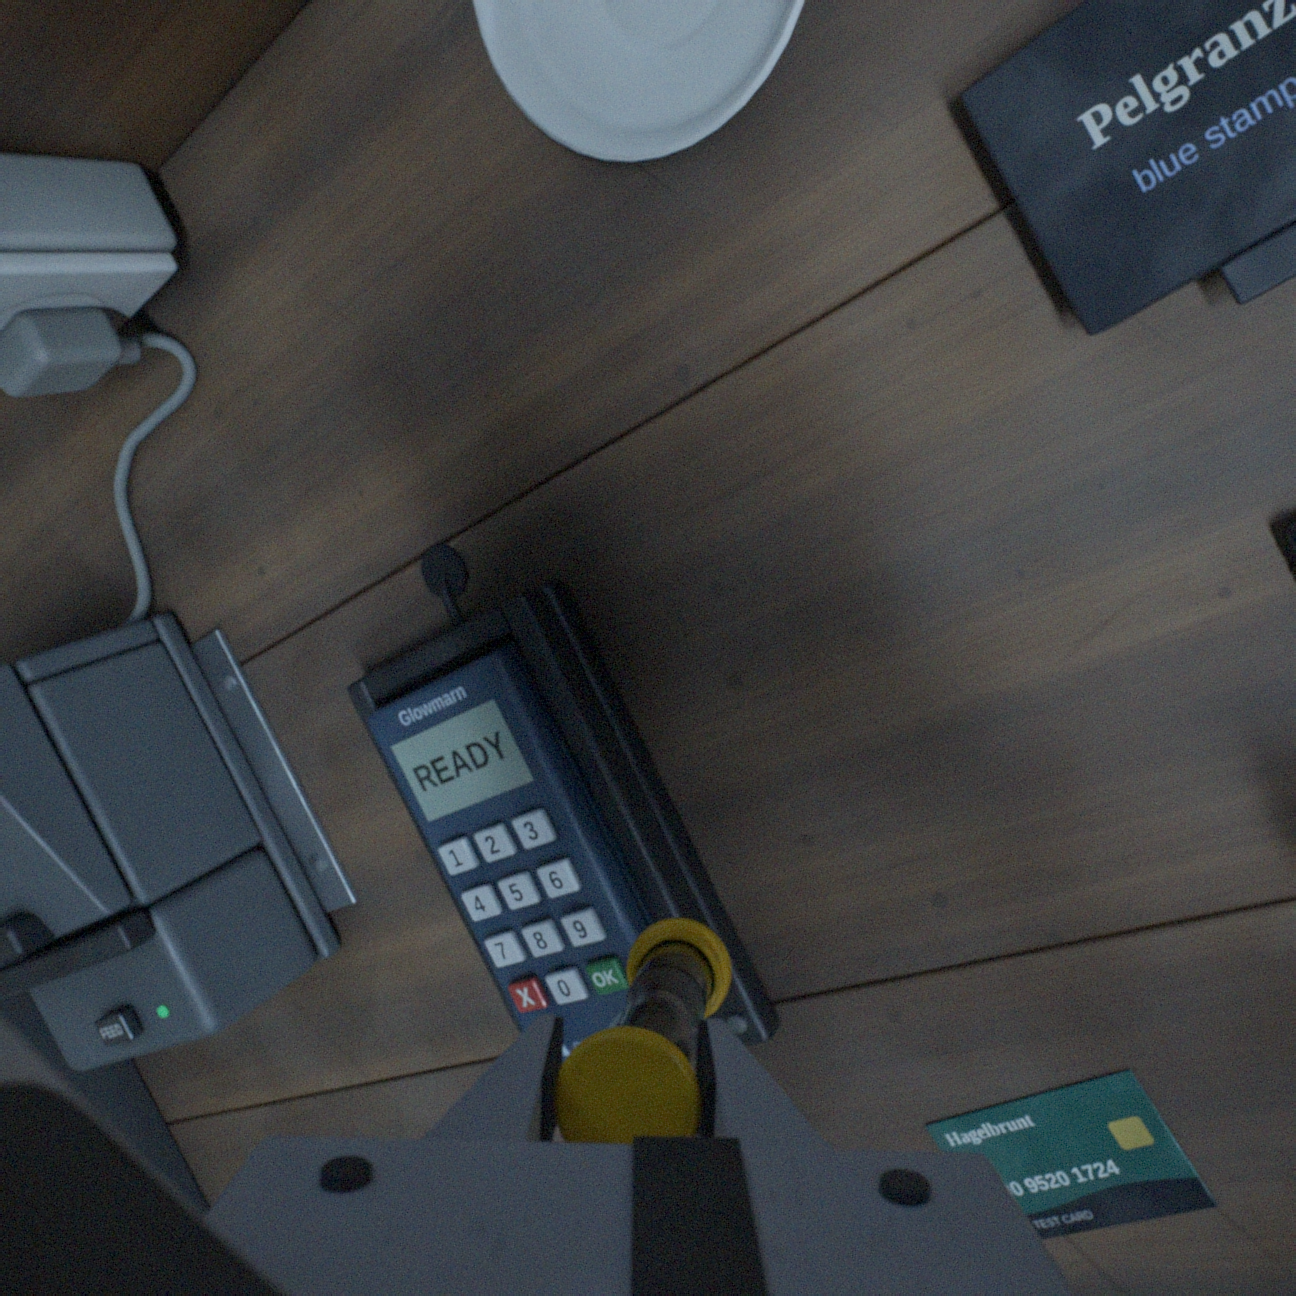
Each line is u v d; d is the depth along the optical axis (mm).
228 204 474
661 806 438
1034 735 367
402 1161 139
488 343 429
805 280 362
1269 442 311
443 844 454
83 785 497
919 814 395
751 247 368
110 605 592
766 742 418
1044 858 377
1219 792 344
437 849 461
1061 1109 399
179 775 532
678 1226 125
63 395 562
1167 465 326
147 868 505
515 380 428
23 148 427
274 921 543
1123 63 287
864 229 349
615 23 363
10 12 358
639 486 414
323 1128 630
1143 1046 379
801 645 400
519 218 407
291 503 505
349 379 468
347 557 497
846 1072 442
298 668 533
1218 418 316
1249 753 336
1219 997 361
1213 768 343
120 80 415
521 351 423
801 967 439
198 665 562
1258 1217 376
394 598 490
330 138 438
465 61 400
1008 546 354
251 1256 118
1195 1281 394
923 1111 430
